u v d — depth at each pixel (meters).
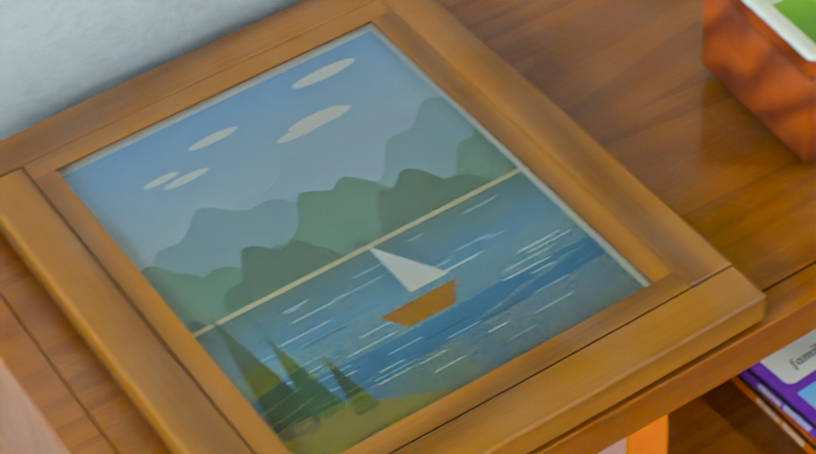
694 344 0.985
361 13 1.153
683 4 1.175
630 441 1.110
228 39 1.145
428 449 0.946
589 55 1.151
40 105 1.138
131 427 0.991
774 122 1.084
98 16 1.127
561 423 0.962
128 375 0.986
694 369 0.994
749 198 1.067
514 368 0.976
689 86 1.128
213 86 1.120
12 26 1.100
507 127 1.085
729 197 1.069
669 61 1.143
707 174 1.081
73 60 1.134
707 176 1.080
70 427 0.994
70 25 1.120
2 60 1.108
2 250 1.079
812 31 1.038
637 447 1.117
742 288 1.000
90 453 0.982
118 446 0.984
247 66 1.130
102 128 1.104
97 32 1.132
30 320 1.043
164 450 0.980
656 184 1.079
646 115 1.115
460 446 0.946
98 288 1.025
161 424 0.967
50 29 1.114
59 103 1.144
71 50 1.129
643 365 0.973
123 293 1.023
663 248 1.020
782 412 1.352
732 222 1.056
